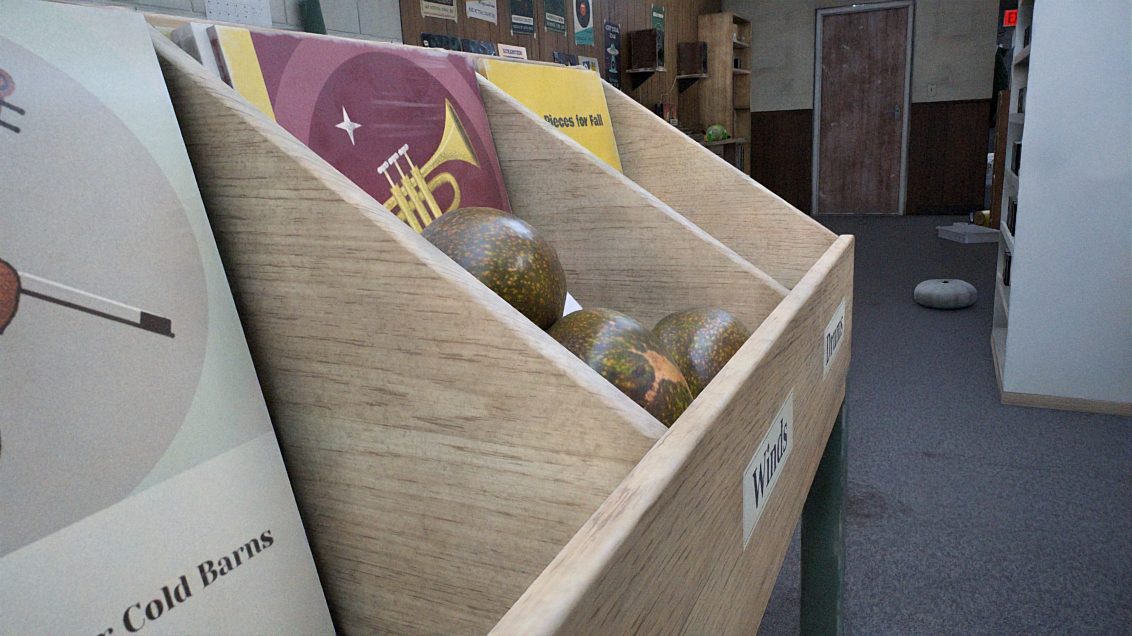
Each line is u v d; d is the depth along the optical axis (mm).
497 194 576
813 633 823
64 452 280
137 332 310
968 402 2748
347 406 355
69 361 286
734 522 348
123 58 325
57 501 275
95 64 314
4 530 260
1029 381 2670
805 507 796
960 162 7524
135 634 291
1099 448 2338
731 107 7498
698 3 7454
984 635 1534
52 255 287
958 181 7566
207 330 338
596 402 299
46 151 292
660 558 253
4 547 259
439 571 353
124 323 306
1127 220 2455
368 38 3290
